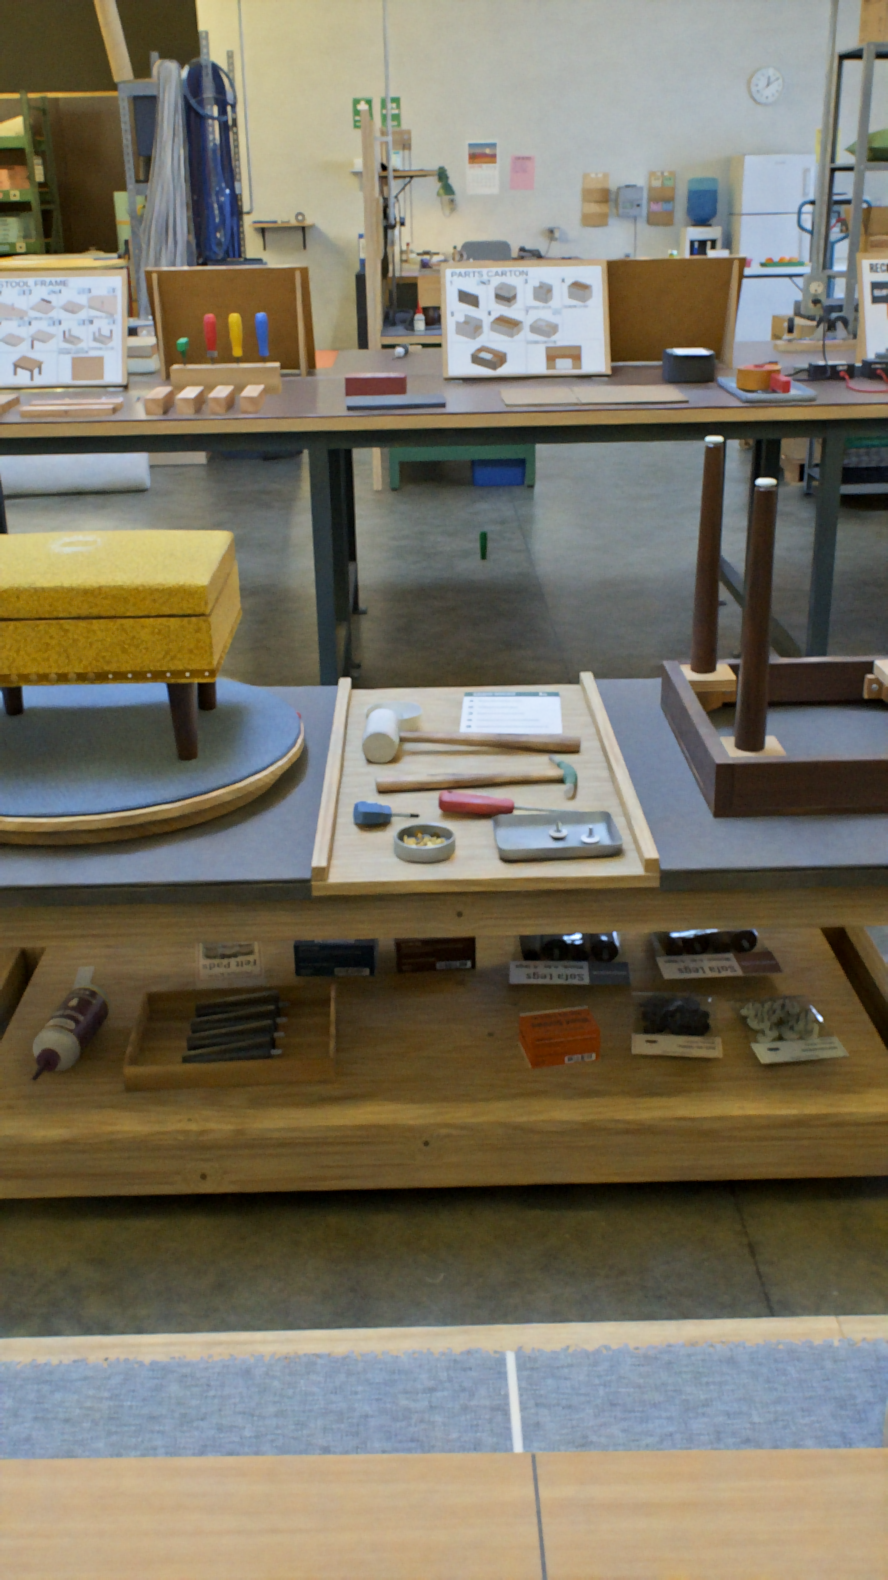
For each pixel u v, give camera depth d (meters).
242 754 2.077
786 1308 1.917
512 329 4.019
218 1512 0.498
